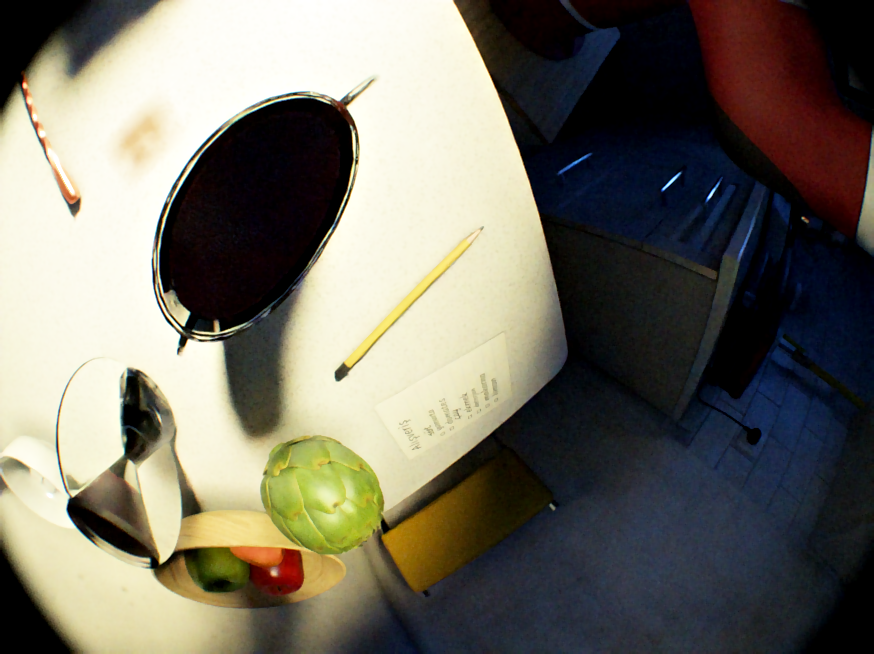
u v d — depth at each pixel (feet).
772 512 1.019
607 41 1.047
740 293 1.394
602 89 3.417
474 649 1.416
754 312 1.151
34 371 0.236
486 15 0.776
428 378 0.904
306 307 0.625
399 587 2.017
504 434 2.749
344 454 0.676
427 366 0.885
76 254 0.272
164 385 0.501
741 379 1.306
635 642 0.988
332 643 1.088
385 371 0.816
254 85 0.353
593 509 1.917
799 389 1.392
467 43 0.483
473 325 0.900
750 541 1.009
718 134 0.501
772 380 1.643
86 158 0.209
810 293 1.712
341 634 1.215
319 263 0.596
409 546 1.783
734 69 0.277
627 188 1.828
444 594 1.862
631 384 2.381
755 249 1.340
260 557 0.625
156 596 0.497
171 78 0.250
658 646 0.867
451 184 0.657
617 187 1.889
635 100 3.216
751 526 1.082
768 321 1.035
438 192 0.652
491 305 0.899
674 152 1.975
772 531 0.921
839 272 1.445
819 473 0.853
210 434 0.615
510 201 0.758
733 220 1.163
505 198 0.746
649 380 2.092
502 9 0.753
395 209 0.624
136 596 0.402
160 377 0.489
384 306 0.724
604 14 0.588
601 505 1.908
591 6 0.573
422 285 0.727
